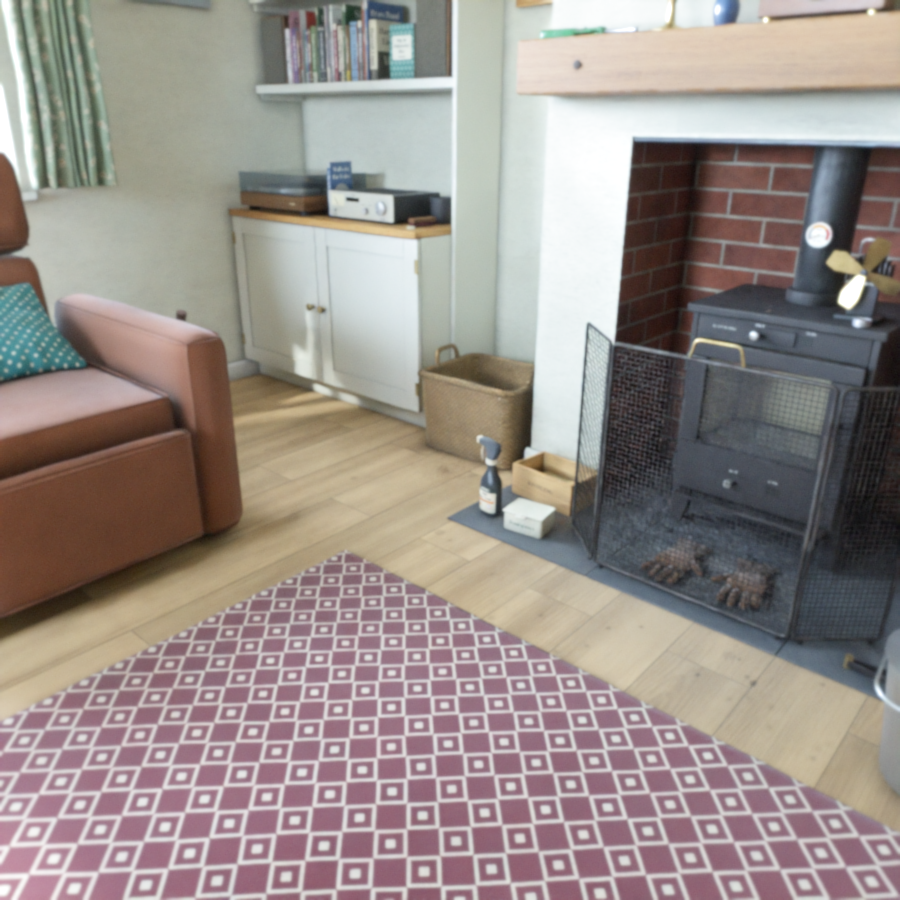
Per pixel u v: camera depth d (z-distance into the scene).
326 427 2.996
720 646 1.751
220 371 1.985
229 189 3.300
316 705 1.558
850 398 1.848
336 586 1.959
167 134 3.040
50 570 1.749
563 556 2.102
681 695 1.600
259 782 1.376
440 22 2.586
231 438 2.066
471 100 2.657
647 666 1.685
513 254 2.931
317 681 1.625
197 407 1.972
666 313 2.502
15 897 1.169
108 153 2.736
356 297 2.963
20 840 1.262
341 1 3.076
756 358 1.970
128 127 2.922
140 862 1.226
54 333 2.124
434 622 1.820
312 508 2.366
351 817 1.308
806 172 2.183
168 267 3.185
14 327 2.058
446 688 1.608
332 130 3.379
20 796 1.344
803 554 1.668
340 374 3.147
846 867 1.225
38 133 2.574
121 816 1.307
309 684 1.617
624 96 2.059
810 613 1.863
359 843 1.260
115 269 3.024
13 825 1.289
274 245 3.206
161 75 2.963
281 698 1.577
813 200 1.974
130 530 1.873
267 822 1.297
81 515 1.771
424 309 2.778
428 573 2.028
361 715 1.533
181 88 3.034
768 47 1.646
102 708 1.547
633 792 1.360
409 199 2.831
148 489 1.882
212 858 1.233
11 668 1.666
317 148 3.473
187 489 1.966
